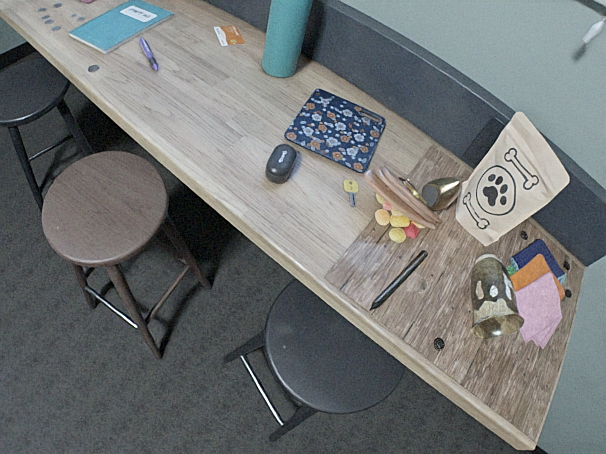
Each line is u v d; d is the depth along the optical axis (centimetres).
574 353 81.0
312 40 72.3
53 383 113.3
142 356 127.1
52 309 127.5
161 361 127.8
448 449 126.9
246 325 141.5
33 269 133.6
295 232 52.9
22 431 101.4
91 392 115.5
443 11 55.0
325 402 67.1
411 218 53.2
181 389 124.0
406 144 67.1
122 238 76.8
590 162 53.0
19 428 101.6
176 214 160.8
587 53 43.2
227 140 59.5
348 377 70.7
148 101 61.2
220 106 63.4
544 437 115.0
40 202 117.7
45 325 123.6
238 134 60.6
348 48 68.3
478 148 63.4
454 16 54.4
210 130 60.0
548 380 46.9
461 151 66.9
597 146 50.4
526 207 48.2
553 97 51.4
